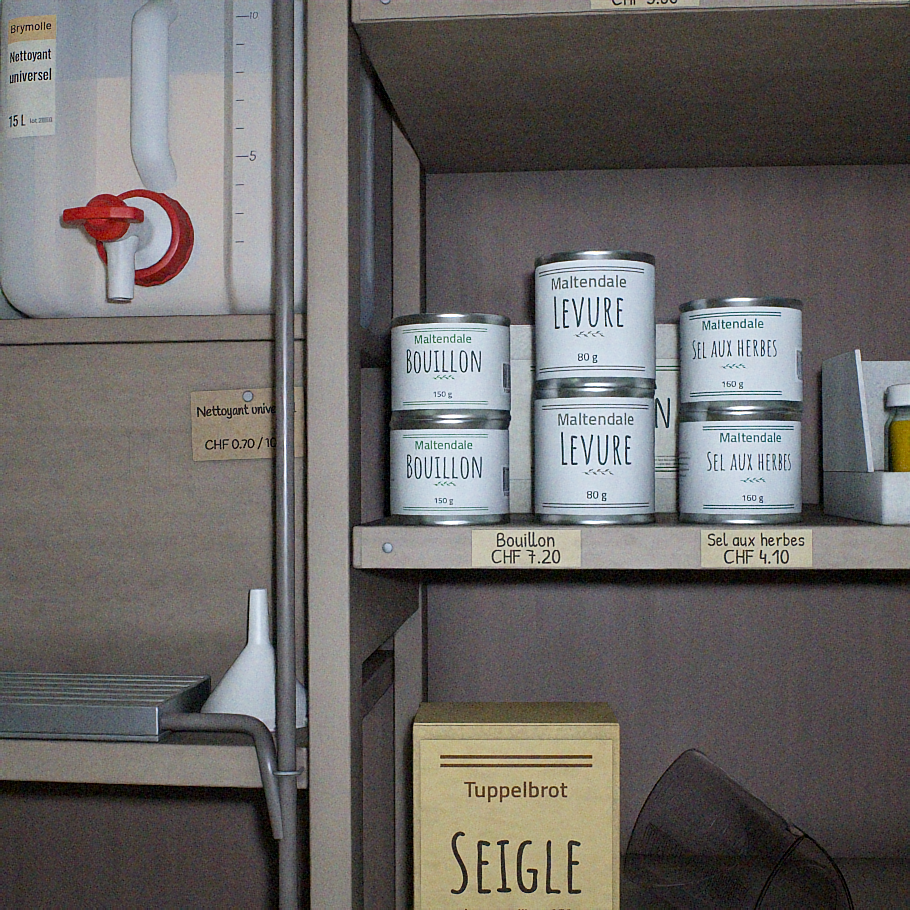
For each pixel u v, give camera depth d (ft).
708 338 2.387
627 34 2.450
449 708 2.599
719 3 2.308
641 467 2.399
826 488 2.750
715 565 2.303
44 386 2.870
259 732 2.390
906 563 2.272
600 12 2.338
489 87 2.801
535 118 3.057
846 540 2.283
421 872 2.448
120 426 2.852
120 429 2.852
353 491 2.422
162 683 2.688
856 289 3.538
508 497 2.472
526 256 3.626
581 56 2.585
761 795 3.557
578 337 2.377
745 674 3.563
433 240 3.652
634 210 3.597
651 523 2.418
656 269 3.591
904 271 3.525
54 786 3.753
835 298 3.543
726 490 2.365
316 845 2.373
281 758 2.342
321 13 2.379
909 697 3.519
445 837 2.447
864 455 2.426
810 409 3.549
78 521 2.861
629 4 2.322
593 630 3.604
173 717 2.440
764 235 3.563
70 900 3.747
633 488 2.386
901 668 3.521
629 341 2.381
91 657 2.856
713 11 2.322
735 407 2.359
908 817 3.517
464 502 2.384
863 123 3.091
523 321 3.626
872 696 3.529
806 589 3.547
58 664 2.864
